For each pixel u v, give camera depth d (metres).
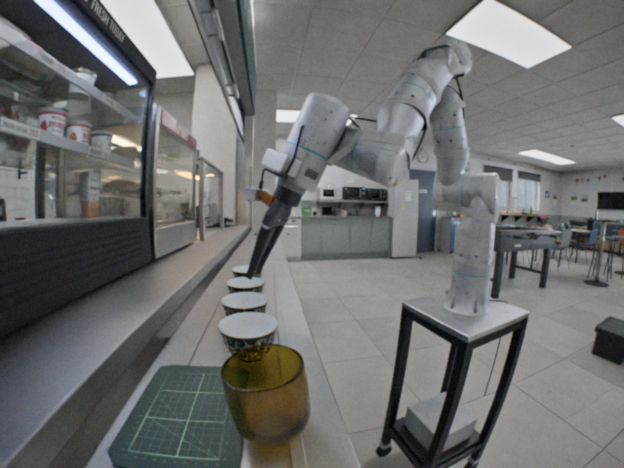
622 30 0.928
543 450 0.677
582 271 3.443
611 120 2.358
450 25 1.640
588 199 5.845
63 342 0.242
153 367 0.311
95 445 0.181
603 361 1.097
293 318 0.519
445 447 0.667
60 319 0.300
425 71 0.498
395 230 5.308
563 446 0.651
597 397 0.833
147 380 0.280
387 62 2.410
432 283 3.513
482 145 5.280
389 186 0.510
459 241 0.696
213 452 0.184
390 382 1.423
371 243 5.339
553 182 6.824
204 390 0.275
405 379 1.438
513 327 0.607
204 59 2.309
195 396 0.261
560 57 1.568
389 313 2.530
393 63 2.416
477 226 0.647
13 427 0.103
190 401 0.251
